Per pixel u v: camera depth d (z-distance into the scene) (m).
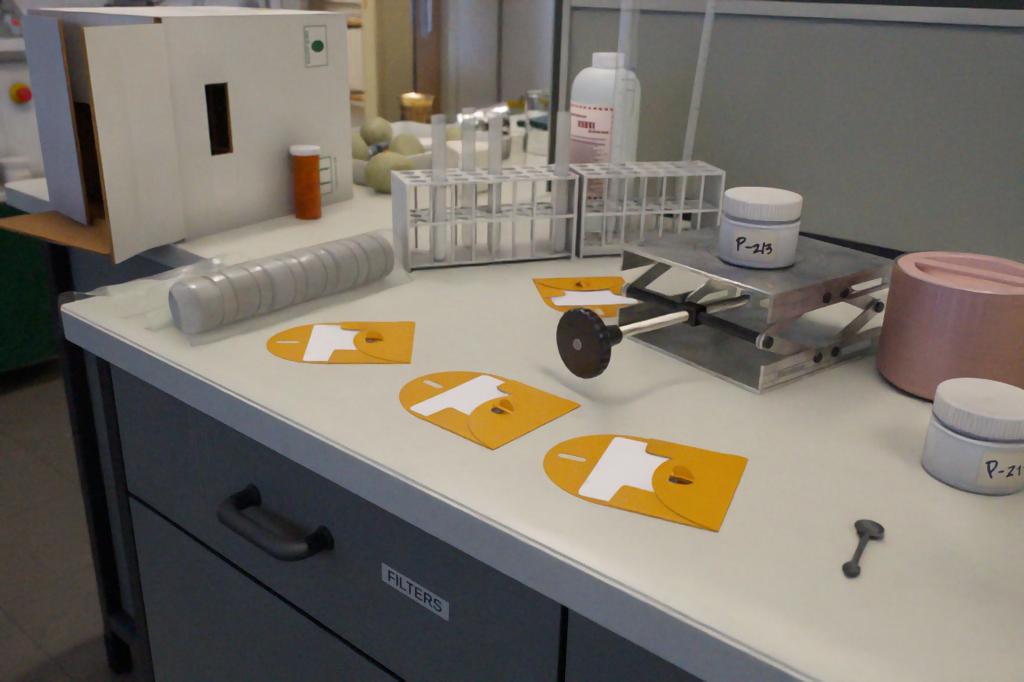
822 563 0.527
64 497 2.273
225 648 0.915
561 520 0.562
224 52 1.112
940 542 0.550
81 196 1.146
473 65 5.280
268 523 0.794
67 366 1.488
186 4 3.903
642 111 1.287
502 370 0.776
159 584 0.980
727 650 0.463
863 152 1.105
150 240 1.067
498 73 5.415
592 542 0.541
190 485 0.872
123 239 1.018
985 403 0.602
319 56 1.242
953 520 0.573
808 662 0.445
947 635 0.471
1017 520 0.575
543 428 0.677
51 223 1.165
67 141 1.136
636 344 0.839
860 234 1.133
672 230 1.173
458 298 0.948
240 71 1.138
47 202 1.304
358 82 8.987
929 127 1.050
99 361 0.933
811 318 0.917
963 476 0.603
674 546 0.539
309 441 0.663
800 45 1.121
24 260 2.693
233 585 0.868
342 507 0.712
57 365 3.026
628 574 0.508
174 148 1.073
